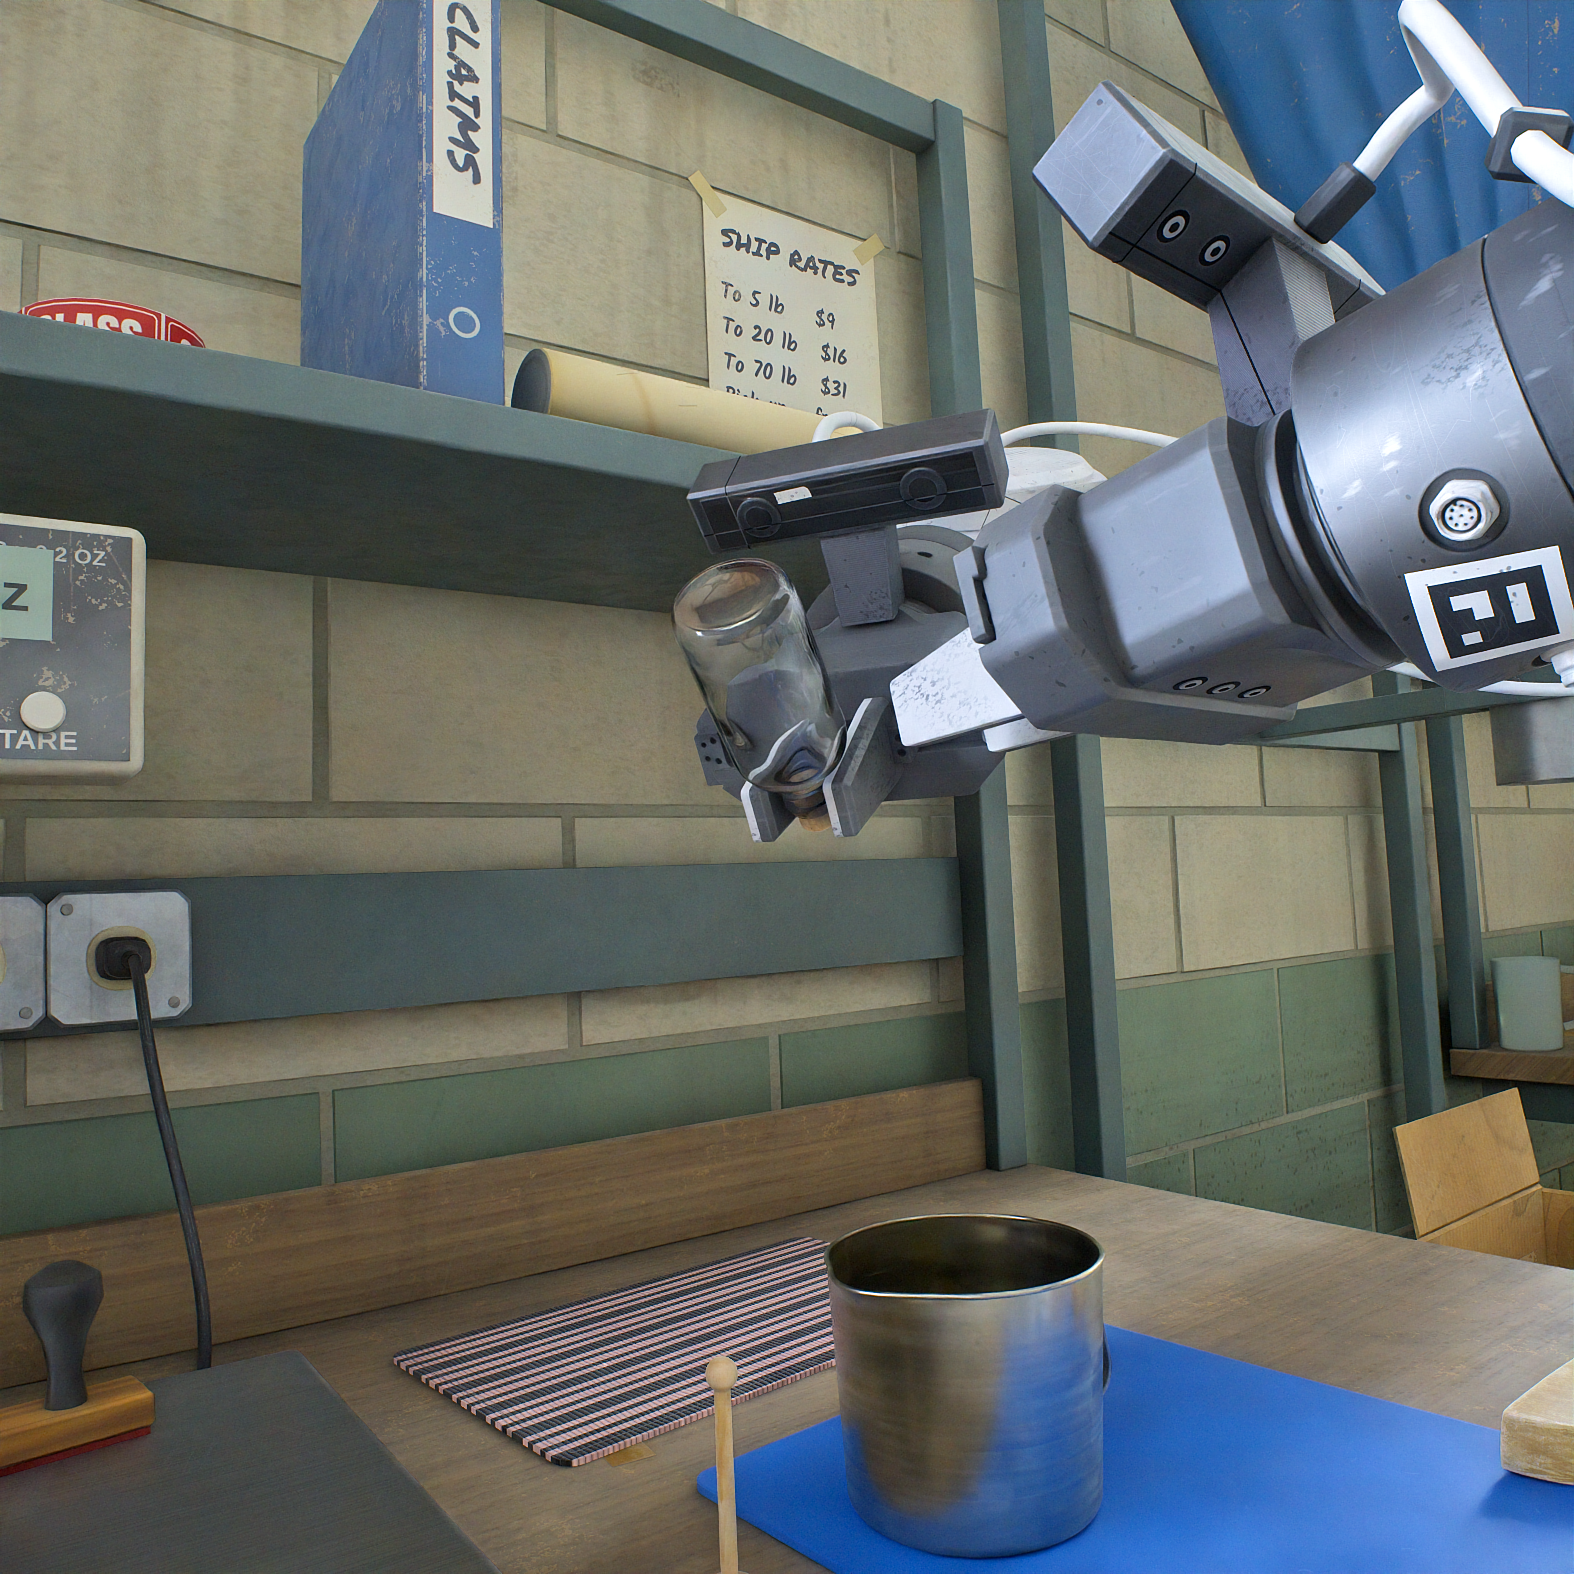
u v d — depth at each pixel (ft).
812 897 3.718
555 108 3.606
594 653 3.500
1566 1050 5.653
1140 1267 2.883
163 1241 2.559
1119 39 5.319
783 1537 1.721
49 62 2.796
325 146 2.778
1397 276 4.059
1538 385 0.702
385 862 3.093
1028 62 4.554
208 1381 1.742
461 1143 3.136
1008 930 4.027
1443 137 3.837
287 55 3.145
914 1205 3.550
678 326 3.780
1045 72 4.607
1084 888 4.276
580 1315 2.690
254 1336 2.647
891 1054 3.990
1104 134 0.868
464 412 2.171
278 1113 2.884
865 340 4.222
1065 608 0.899
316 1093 2.942
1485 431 0.725
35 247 2.756
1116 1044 4.283
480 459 2.220
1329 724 4.751
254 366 1.964
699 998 3.590
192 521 2.486
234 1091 2.838
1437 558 0.766
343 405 2.044
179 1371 2.449
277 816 2.958
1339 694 5.801
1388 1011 5.793
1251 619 0.847
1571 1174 6.801
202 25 3.022
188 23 3.002
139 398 1.873
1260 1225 3.168
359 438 2.089
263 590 2.982
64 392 1.833
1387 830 5.714
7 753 1.737
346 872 3.033
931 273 4.242
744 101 4.025
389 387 2.094
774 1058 3.730
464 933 3.074
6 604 1.752
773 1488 1.858
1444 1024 6.095
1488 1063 5.742
